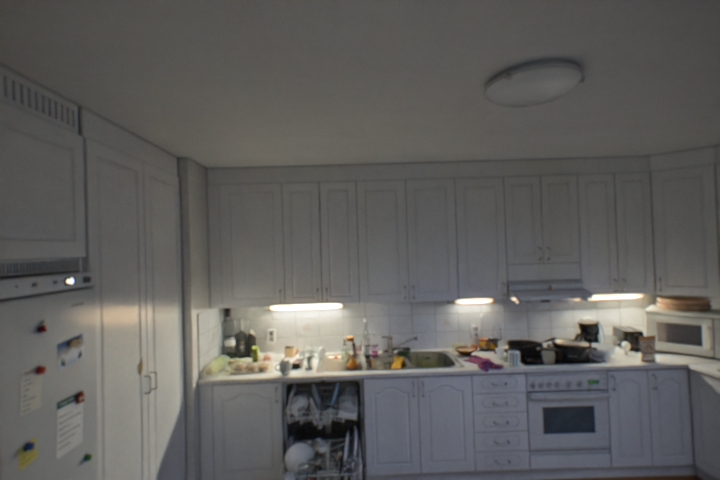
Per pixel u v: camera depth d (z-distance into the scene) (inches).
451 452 116.24
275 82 64.23
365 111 79.06
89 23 46.88
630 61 61.24
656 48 57.46
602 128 96.95
